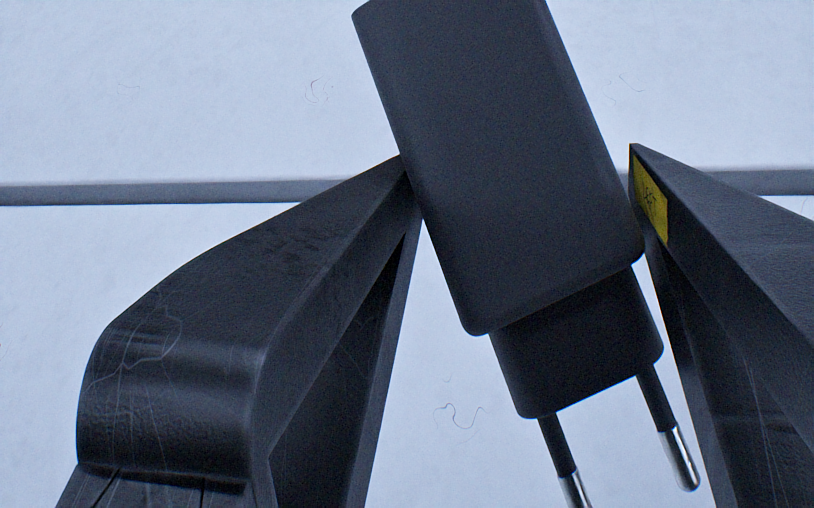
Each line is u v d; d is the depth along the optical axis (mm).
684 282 113
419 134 120
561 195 114
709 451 100
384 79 123
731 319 88
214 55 403
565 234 114
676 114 313
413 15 123
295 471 102
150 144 366
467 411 249
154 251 321
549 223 114
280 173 336
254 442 70
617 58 341
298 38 397
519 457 236
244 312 80
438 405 252
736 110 308
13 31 459
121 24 440
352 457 102
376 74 124
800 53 321
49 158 375
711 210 100
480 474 235
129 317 80
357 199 114
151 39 424
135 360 74
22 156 380
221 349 74
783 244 88
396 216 122
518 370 124
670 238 111
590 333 122
